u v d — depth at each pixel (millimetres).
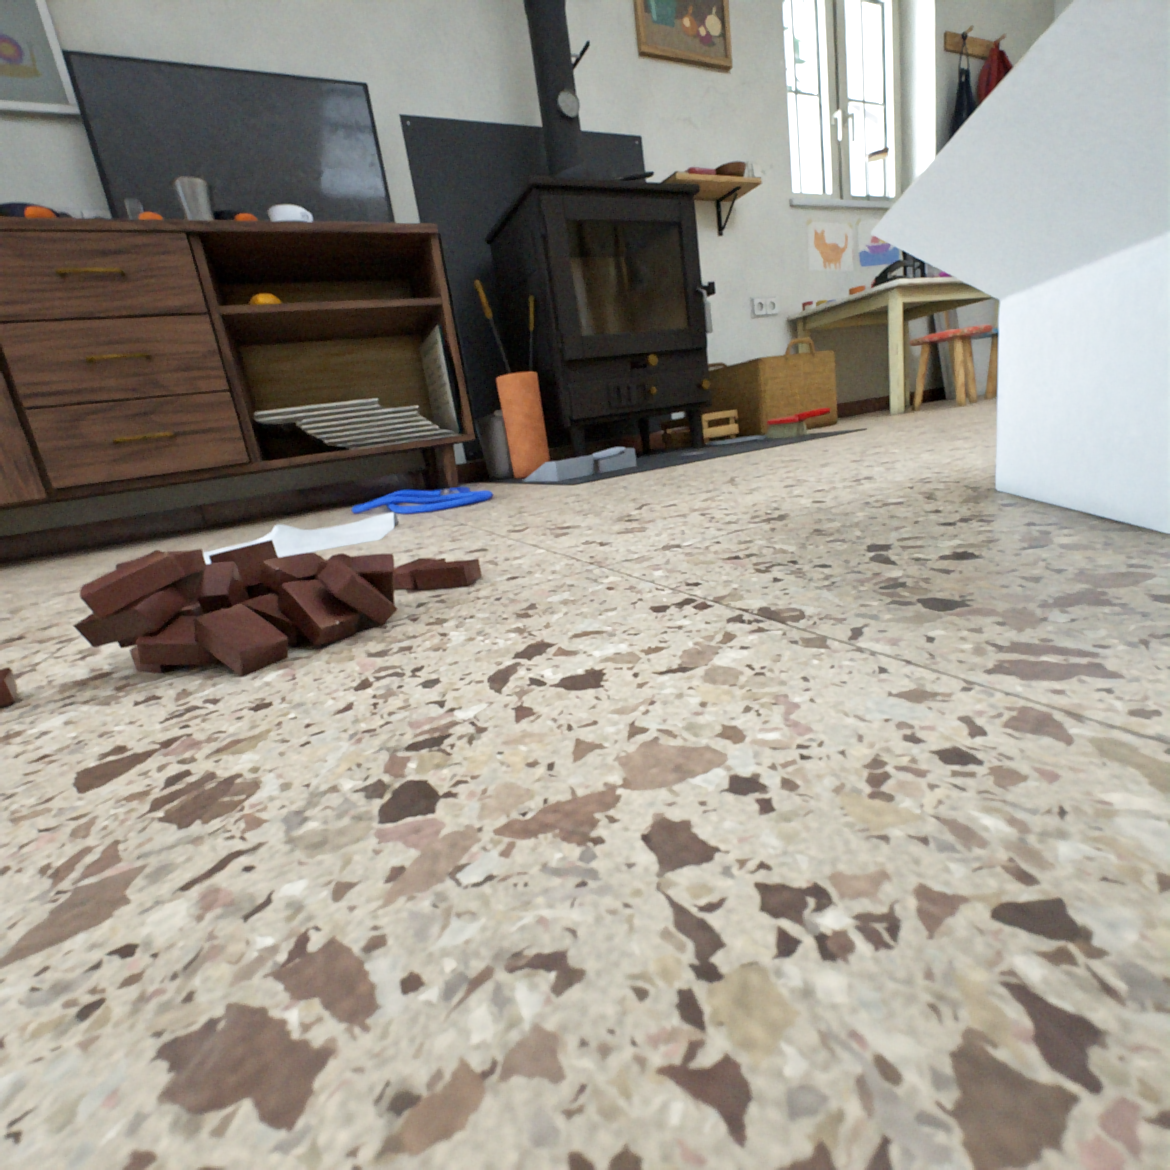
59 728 280
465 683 260
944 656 217
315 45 1698
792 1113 84
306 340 1759
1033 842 126
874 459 878
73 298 1227
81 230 1219
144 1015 116
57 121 1482
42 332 1214
